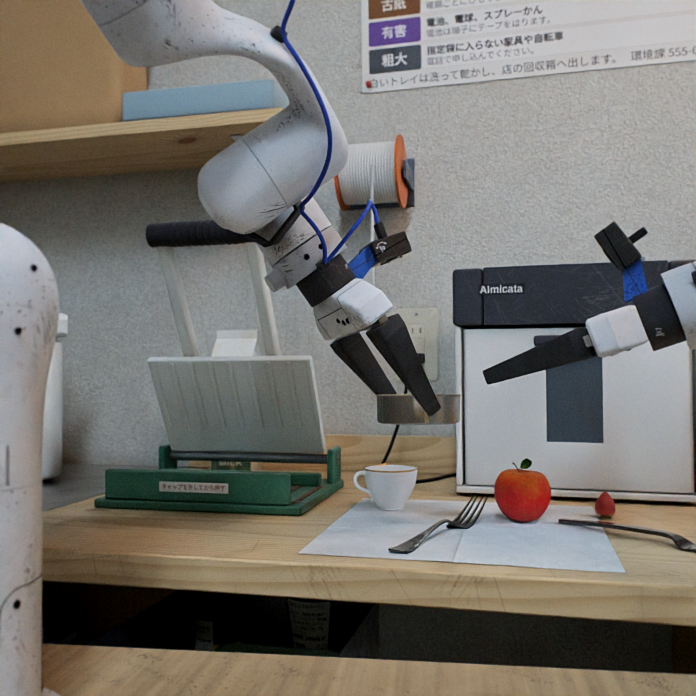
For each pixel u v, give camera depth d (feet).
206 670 1.737
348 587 2.041
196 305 4.154
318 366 3.981
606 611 1.882
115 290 4.275
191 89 3.480
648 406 2.923
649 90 3.610
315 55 4.016
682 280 2.059
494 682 1.662
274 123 2.031
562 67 3.703
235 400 3.217
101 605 4.175
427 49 3.866
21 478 1.364
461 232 3.813
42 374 1.420
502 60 3.774
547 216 3.714
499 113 3.779
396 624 3.856
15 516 1.350
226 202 2.005
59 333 3.603
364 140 3.943
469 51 3.814
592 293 2.965
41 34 3.837
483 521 2.596
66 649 1.873
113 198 4.289
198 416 3.307
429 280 3.848
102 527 2.556
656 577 1.917
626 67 3.637
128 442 4.238
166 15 1.697
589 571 1.975
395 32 3.908
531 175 3.736
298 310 4.013
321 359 3.977
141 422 4.221
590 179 3.668
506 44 3.770
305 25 4.033
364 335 3.924
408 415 2.349
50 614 4.250
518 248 3.744
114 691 1.627
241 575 2.115
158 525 2.581
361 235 3.938
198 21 1.745
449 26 3.841
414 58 3.881
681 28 3.575
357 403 3.926
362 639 3.096
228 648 3.255
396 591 2.009
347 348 2.573
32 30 3.851
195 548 2.248
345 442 3.891
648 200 3.603
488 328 3.433
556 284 3.004
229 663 1.777
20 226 4.432
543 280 3.018
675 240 3.571
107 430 4.271
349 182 3.578
